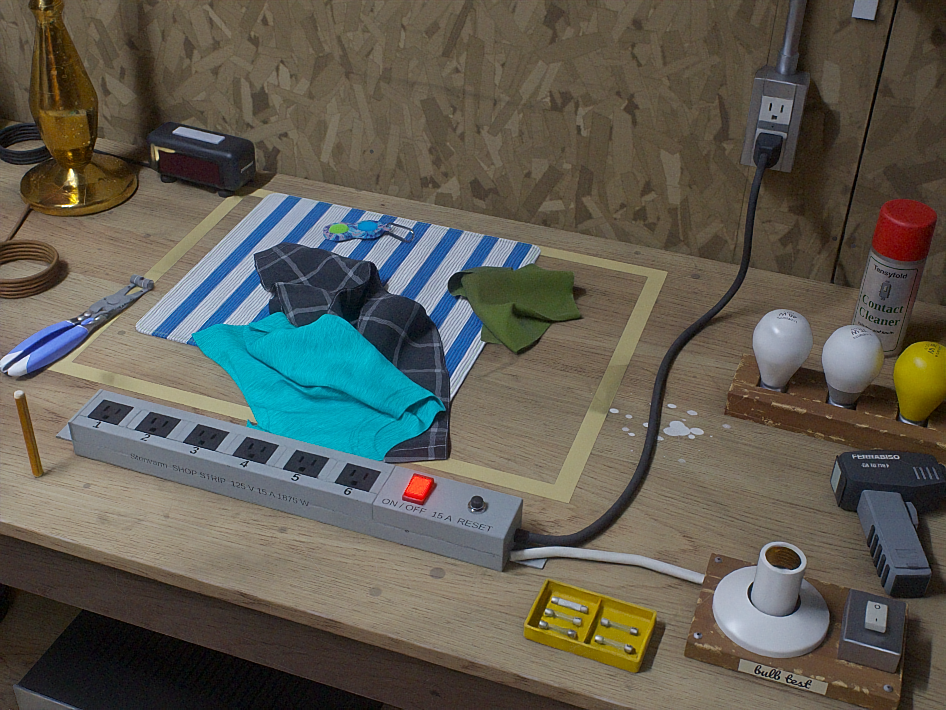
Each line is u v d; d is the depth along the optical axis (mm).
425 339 1380
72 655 1681
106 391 1231
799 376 1301
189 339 1373
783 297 1478
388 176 1662
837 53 1372
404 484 1132
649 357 1373
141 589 1147
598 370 1351
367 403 1265
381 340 1333
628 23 1433
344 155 1667
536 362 1360
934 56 1339
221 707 1618
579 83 1495
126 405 1214
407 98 1586
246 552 1116
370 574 1099
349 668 1107
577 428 1270
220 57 1648
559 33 1468
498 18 1484
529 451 1239
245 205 1621
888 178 1431
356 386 1266
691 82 1447
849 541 1148
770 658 1008
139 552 1113
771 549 1021
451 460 1224
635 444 1252
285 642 1117
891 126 1396
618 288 1484
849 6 1340
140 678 1653
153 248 1530
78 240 1540
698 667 1024
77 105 1541
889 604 1027
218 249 1527
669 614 1070
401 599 1076
